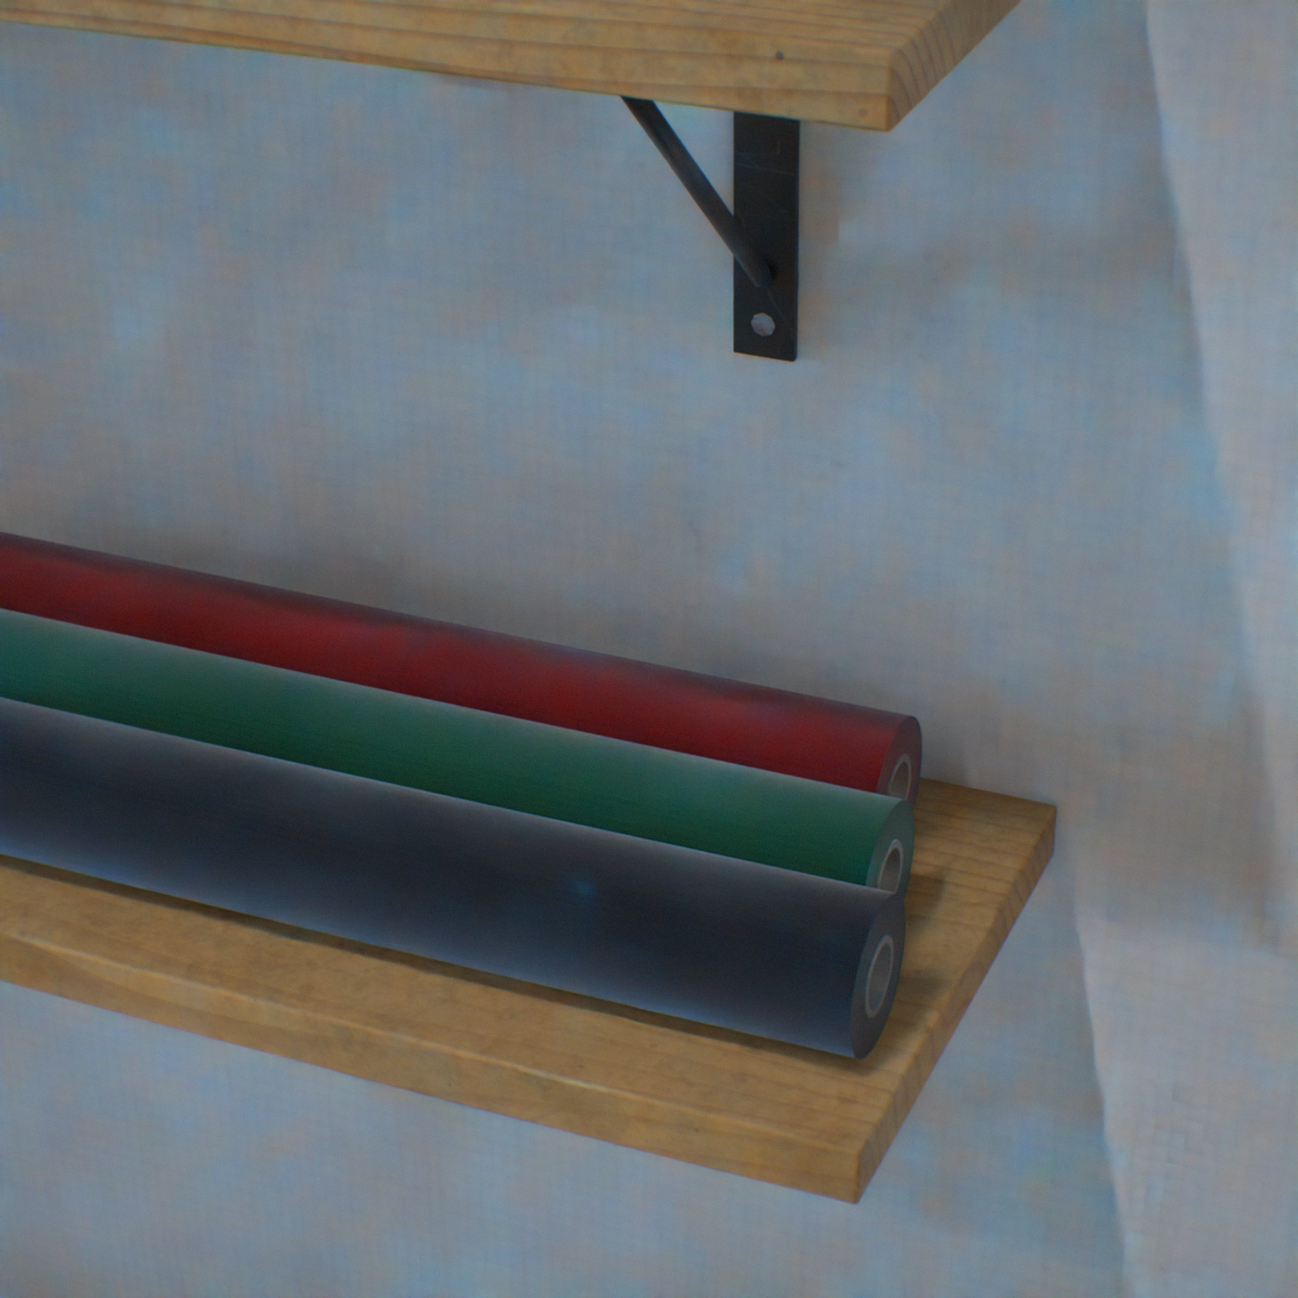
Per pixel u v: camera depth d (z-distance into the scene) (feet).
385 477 3.048
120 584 3.032
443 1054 2.606
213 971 2.699
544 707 2.859
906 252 2.709
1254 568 2.721
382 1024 2.631
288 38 2.190
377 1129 3.490
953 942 2.725
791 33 2.047
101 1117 3.668
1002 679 2.880
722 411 2.861
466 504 3.025
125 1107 3.642
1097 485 2.744
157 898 2.797
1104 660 2.827
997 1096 3.117
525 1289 3.521
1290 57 2.485
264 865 2.680
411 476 3.035
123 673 2.883
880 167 2.679
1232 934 2.914
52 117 2.999
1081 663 2.838
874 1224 3.265
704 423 2.875
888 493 2.833
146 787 2.724
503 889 2.604
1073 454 2.739
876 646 2.917
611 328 2.865
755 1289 3.379
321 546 3.121
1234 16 2.487
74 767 2.751
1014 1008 3.056
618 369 2.883
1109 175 2.598
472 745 2.763
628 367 2.878
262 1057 3.508
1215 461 2.687
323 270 2.960
